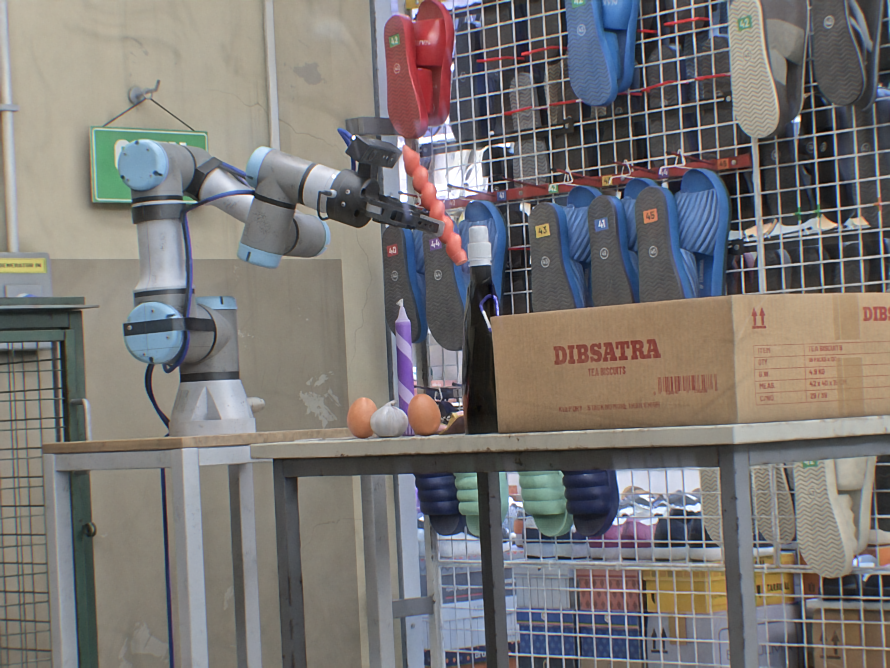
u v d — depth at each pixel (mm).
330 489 5805
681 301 3017
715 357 2980
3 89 5259
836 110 5129
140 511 5465
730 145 5223
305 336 5782
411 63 5729
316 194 3611
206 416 3808
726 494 2965
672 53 5341
